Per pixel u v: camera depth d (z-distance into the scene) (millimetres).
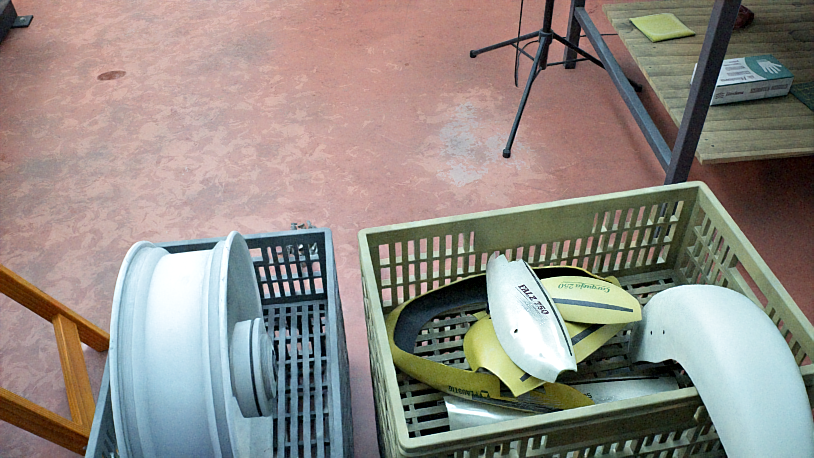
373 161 2346
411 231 1190
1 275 1553
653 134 2004
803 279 1941
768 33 2357
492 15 3038
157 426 1007
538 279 1197
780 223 2099
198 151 2404
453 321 1304
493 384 1100
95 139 2466
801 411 844
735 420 859
